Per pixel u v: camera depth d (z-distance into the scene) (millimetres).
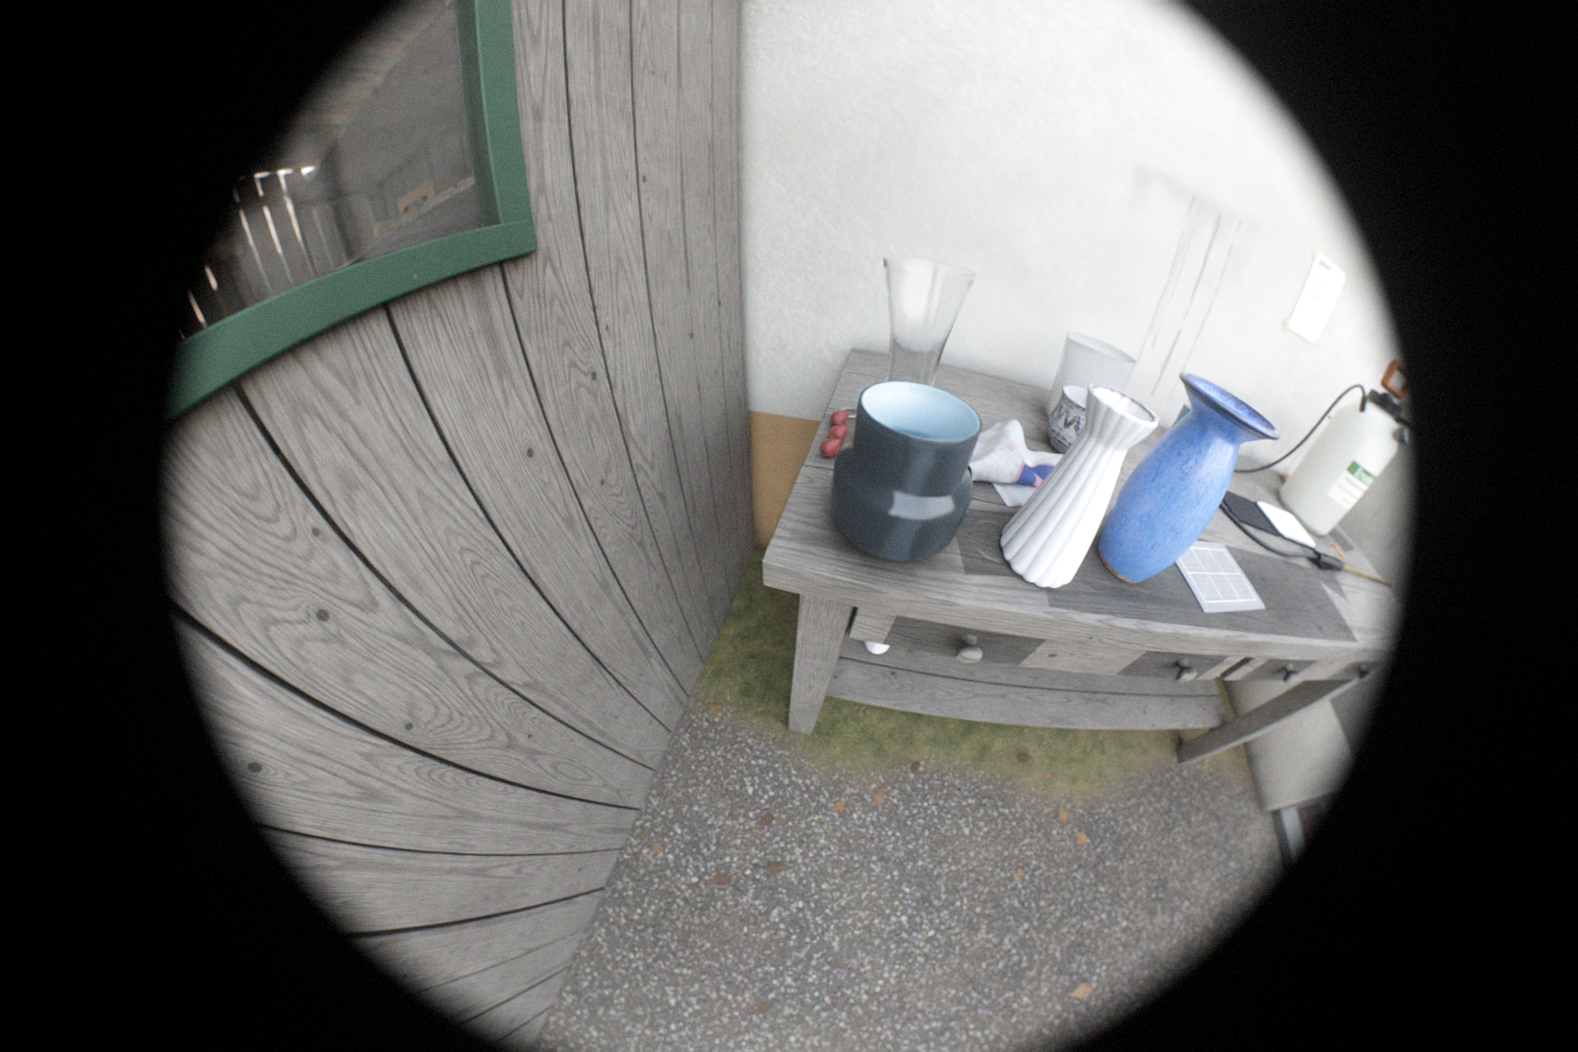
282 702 97
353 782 134
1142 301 551
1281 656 227
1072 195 485
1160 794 607
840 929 512
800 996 379
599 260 373
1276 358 437
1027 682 816
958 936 463
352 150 383
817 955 461
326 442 140
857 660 910
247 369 74
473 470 282
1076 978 293
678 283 552
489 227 212
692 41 325
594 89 243
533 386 343
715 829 712
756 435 1130
